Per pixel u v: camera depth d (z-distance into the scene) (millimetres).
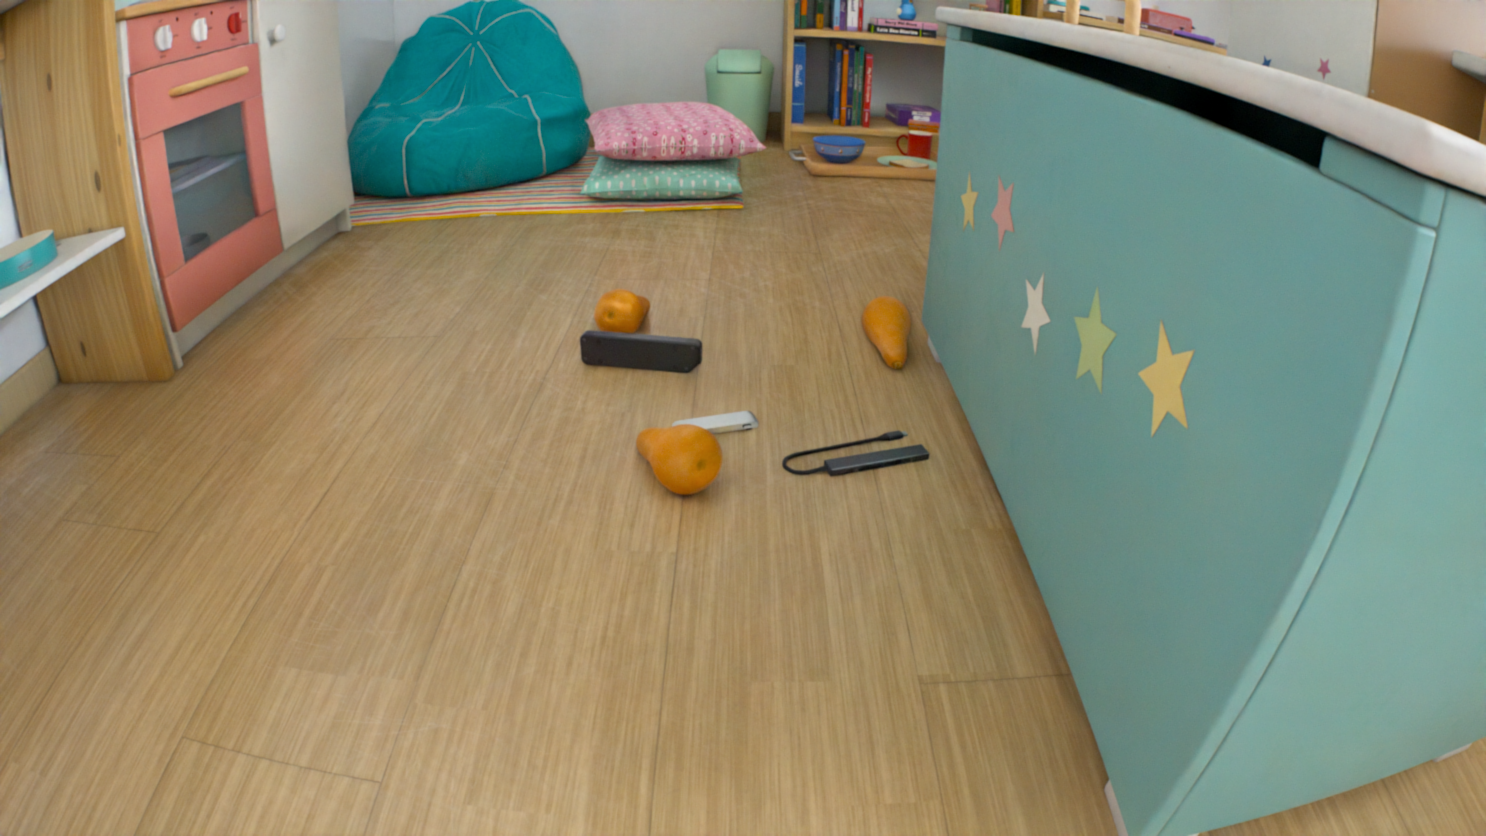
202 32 924
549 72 1937
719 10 2311
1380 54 632
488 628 616
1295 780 386
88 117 762
